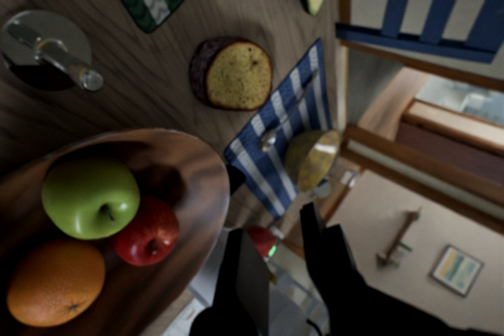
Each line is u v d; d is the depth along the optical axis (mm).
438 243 3744
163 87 328
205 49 337
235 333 106
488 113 7341
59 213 244
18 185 255
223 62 352
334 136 632
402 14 870
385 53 1985
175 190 378
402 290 3609
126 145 298
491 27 783
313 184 666
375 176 4349
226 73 365
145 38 288
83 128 284
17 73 222
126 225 316
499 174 4391
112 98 291
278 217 770
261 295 131
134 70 295
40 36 222
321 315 2449
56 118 263
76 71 196
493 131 4224
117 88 290
